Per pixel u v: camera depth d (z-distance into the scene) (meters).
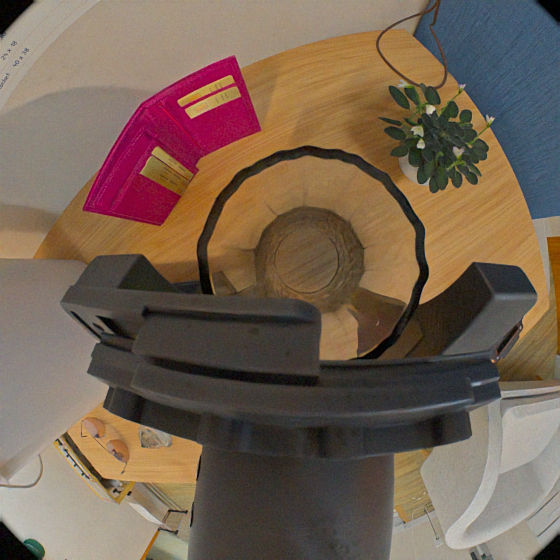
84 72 0.123
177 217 0.270
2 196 0.154
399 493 1.075
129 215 0.197
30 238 0.285
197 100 0.157
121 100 0.206
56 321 0.173
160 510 1.206
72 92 0.135
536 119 0.146
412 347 0.065
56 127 0.160
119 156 0.149
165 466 0.315
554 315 0.878
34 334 0.136
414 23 0.212
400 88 0.230
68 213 0.287
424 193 0.243
